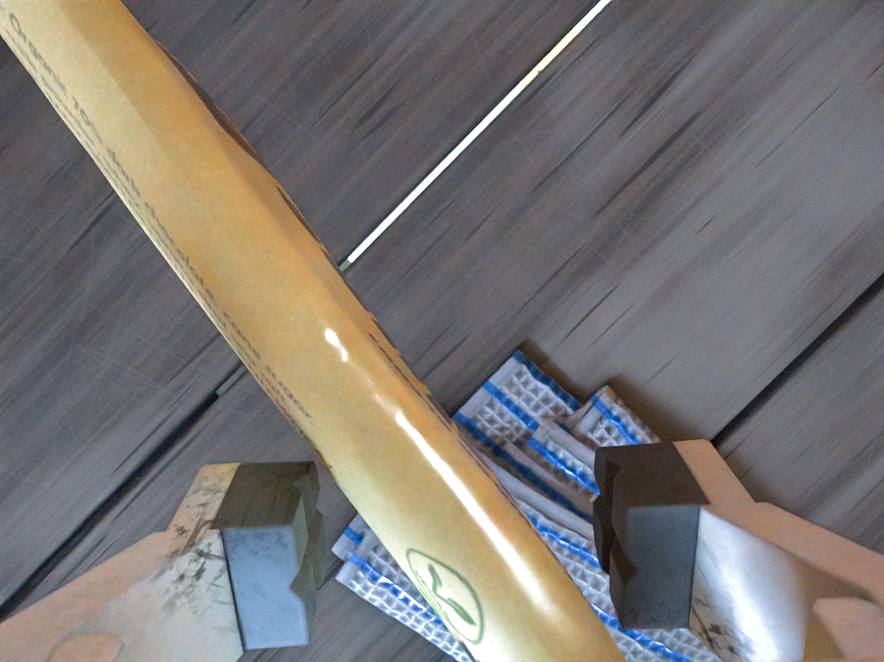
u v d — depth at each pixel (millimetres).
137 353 324
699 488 85
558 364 336
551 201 327
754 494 349
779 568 74
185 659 80
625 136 326
